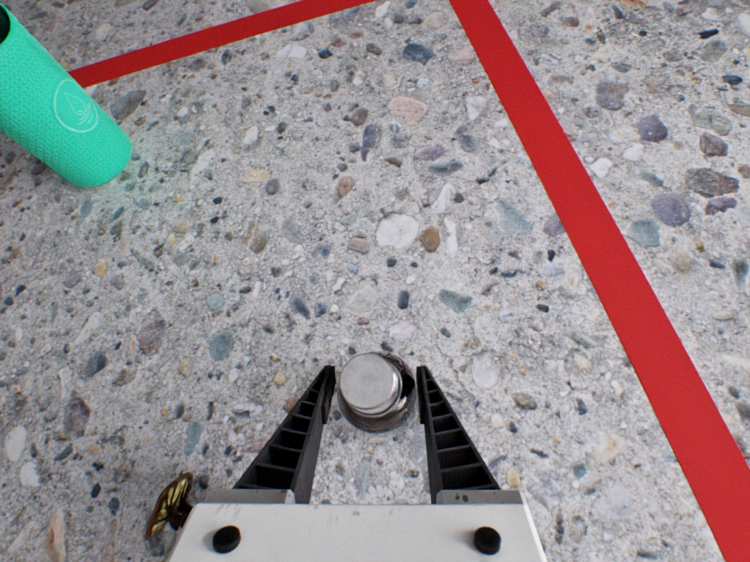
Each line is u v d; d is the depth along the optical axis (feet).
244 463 0.919
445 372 0.947
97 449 0.968
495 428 0.889
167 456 0.944
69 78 1.100
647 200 1.058
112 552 0.877
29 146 1.101
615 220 1.046
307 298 1.060
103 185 1.295
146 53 1.530
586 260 1.012
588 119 1.179
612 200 1.069
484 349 0.958
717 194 1.042
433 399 0.612
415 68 1.335
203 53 1.490
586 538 0.791
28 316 1.136
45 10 1.738
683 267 0.978
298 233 1.139
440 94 1.279
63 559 0.881
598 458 0.843
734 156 1.079
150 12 1.633
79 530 0.901
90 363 1.058
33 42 0.990
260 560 0.294
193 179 1.260
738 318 0.918
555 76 1.256
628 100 1.189
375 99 1.302
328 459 0.903
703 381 0.876
